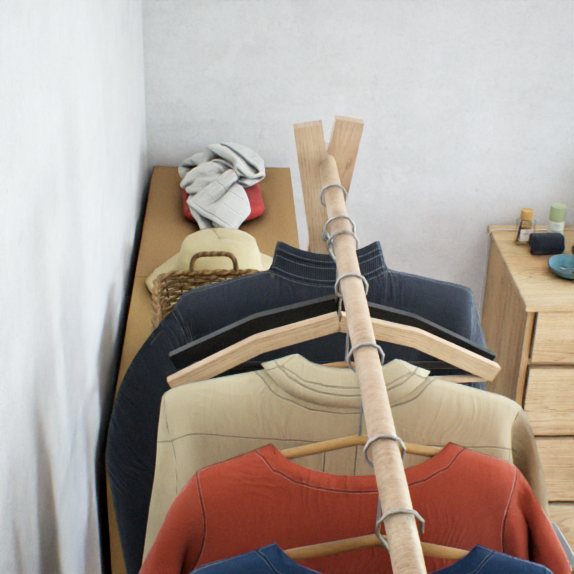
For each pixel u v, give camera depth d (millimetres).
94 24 1871
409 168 3082
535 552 1226
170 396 1303
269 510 1169
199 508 1161
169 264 2480
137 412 1584
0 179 1112
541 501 1344
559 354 2824
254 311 1512
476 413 1303
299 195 3103
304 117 3000
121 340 2347
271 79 2947
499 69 2965
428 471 1169
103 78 2004
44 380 1378
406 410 1299
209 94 2958
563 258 2935
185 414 1303
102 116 1990
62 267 1523
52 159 1435
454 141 3052
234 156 2714
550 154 3083
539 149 3075
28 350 1269
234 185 2678
